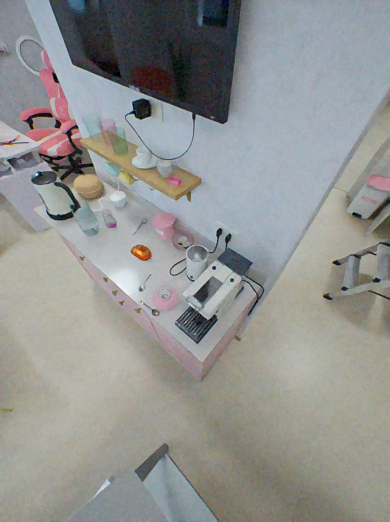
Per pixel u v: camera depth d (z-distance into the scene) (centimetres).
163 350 166.7
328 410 146.9
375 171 244.2
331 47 42.1
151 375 156.4
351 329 179.7
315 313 187.2
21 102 282.2
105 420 140.9
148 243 115.0
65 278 201.9
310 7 40.9
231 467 129.5
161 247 113.7
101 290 195.5
